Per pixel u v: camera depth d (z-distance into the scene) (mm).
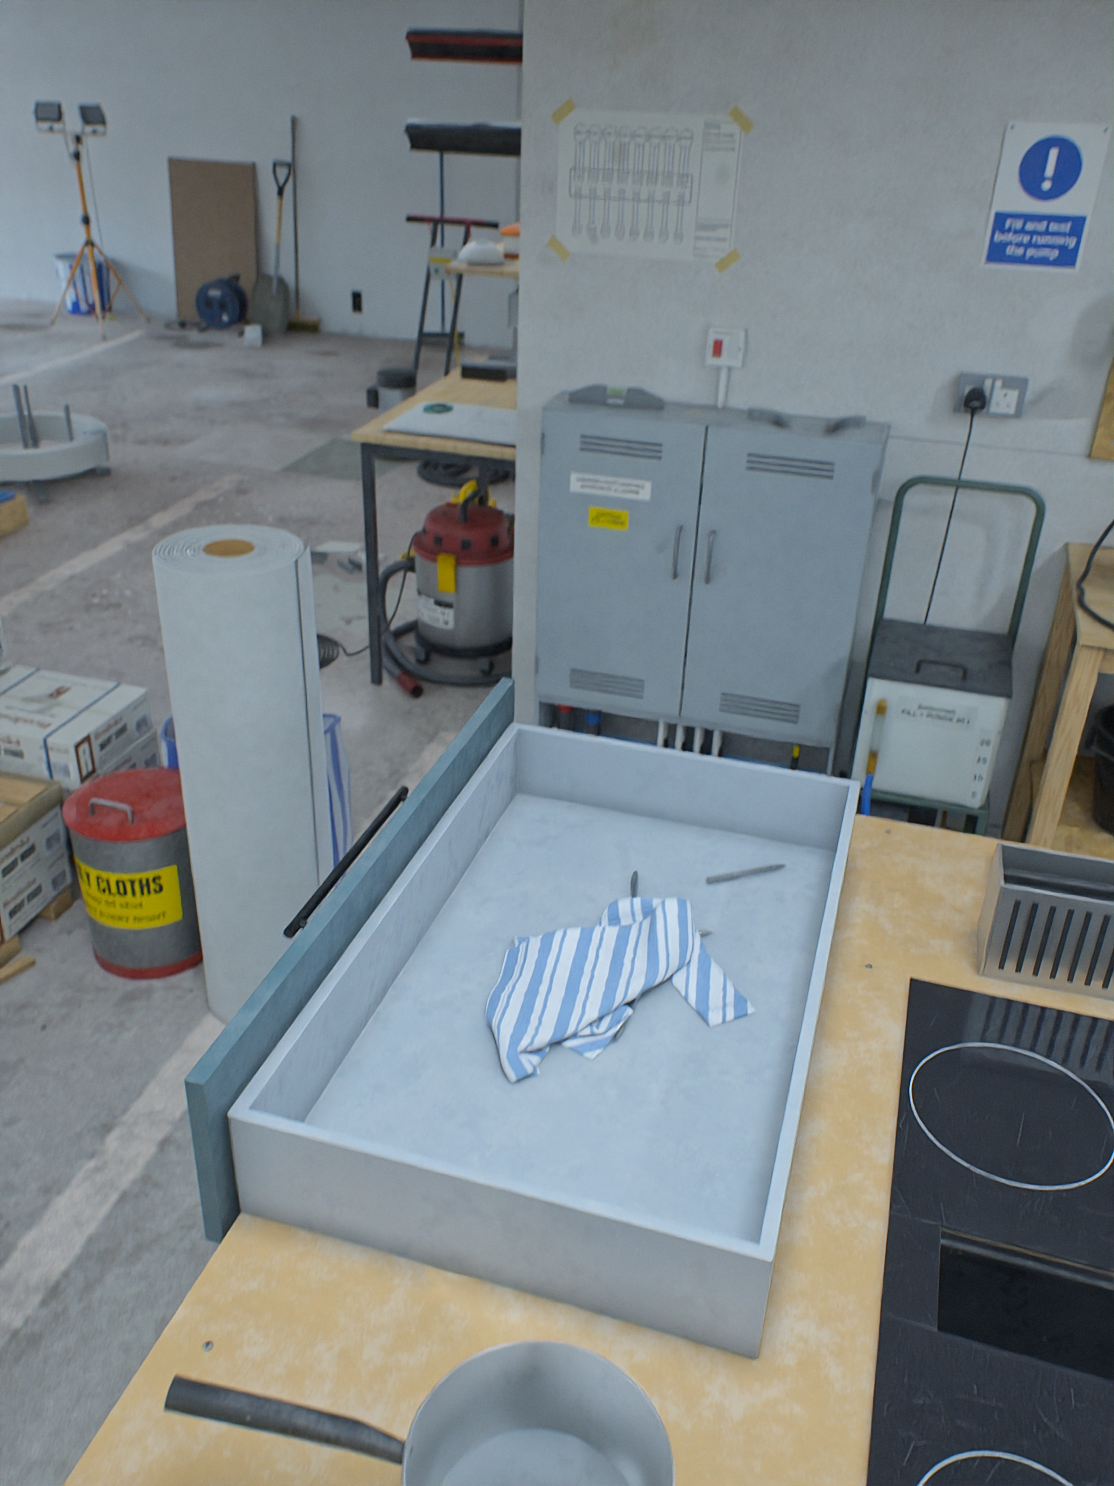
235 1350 1018
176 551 2234
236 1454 946
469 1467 936
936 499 3056
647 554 3140
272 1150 1083
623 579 3189
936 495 3052
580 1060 1295
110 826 2598
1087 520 2979
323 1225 1109
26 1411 1915
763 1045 1322
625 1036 1328
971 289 2829
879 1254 1115
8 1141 2364
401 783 3518
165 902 2685
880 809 2991
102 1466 936
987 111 2671
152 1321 2048
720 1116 1234
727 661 3208
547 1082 1266
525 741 1703
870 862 1646
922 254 2826
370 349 8267
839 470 2909
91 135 7916
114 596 4601
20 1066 2532
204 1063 1056
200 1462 940
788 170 2828
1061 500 2975
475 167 7974
